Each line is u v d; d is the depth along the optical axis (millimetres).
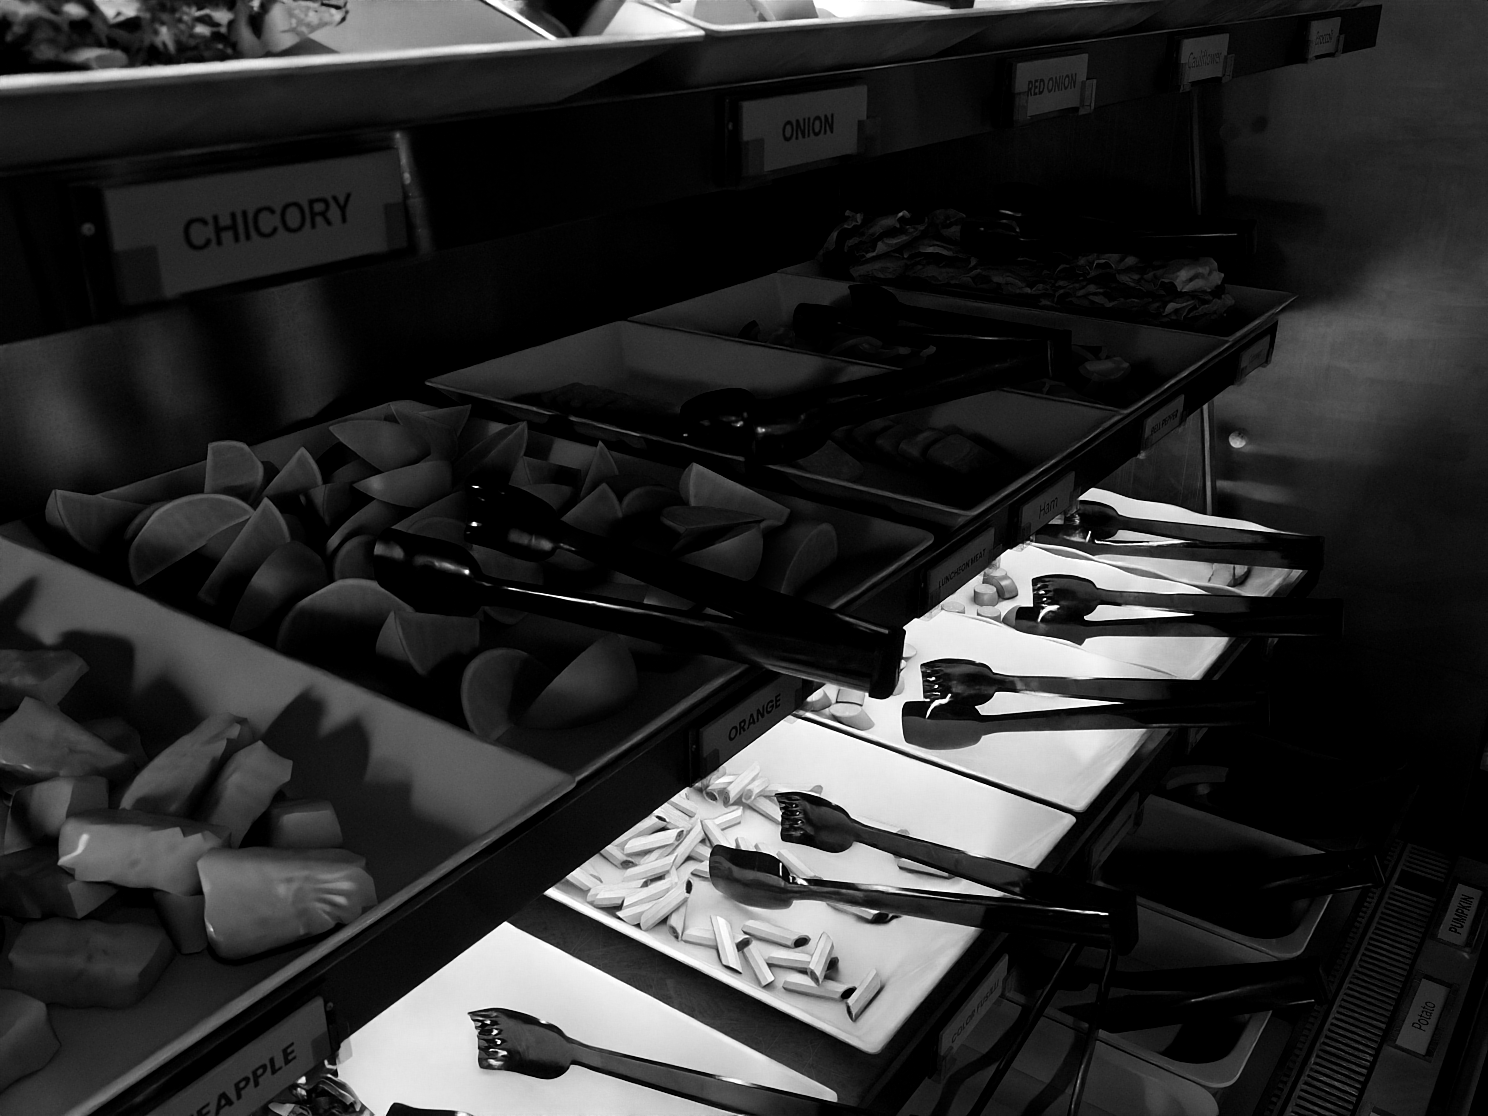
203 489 869
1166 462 1389
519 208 394
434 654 643
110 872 469
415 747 553
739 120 463
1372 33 1142
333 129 339
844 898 799
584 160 411
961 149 1407
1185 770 1356
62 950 456
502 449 864
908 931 822
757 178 481
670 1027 706
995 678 1047
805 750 965
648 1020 712
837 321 1173
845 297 1278
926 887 860
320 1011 457
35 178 281
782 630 614
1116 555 1332
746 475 869
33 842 507
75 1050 438
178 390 896
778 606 649
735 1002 773
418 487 797
